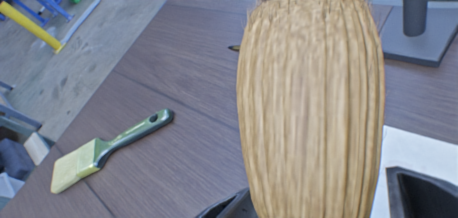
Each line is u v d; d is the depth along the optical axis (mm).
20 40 3370
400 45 273
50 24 3140
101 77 2022
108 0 2675
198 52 434
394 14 292
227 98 360
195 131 358
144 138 395
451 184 56
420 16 250
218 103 363
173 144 364
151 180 352
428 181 59
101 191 383
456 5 718
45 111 2172
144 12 2206
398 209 52
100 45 2281
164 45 488
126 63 516
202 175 320
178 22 503
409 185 67
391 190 60
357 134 68
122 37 2172
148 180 354
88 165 399
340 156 67
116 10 2473
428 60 255
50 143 1852
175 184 332
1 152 1574
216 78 387
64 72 2351
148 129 384
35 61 2797
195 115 371
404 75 269
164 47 485
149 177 356
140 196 347
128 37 2127
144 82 461
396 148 241
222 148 325
